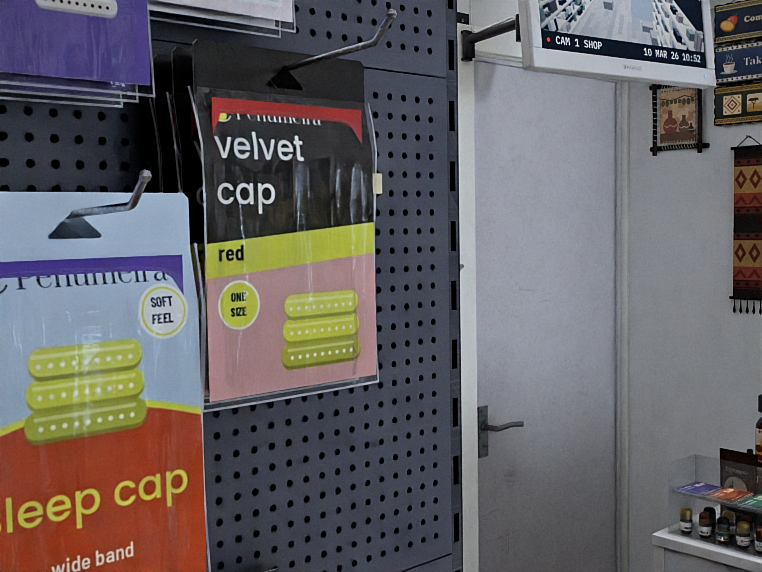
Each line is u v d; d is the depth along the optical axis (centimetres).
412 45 74.3
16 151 53.6
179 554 50.8
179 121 55.4
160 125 57.1
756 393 281.9
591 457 307.6
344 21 69.5
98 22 49.5
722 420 290.6
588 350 304.1
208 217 53.9
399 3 73.2
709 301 291.5
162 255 49.5
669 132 296.2
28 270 44.9
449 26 77.3
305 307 58.9
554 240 289.7
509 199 274.5
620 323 313.5
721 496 186.8
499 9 263.0
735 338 285.8
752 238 278.7
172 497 50.3
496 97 268.9
